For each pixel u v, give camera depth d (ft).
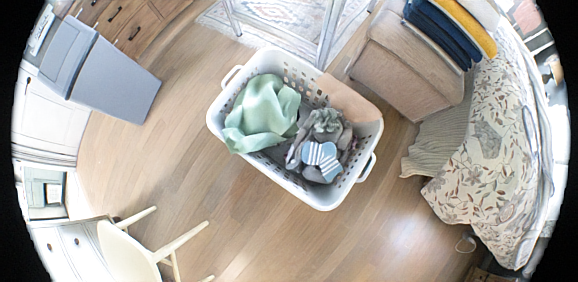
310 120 2.087
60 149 1.700
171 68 3.018
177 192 2.548
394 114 2.811
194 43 3.130
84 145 2.678
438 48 1.339
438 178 1.343
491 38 0.641
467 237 1.890
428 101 1.830
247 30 3.136
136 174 2.585
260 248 2.393
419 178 2.585
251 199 2.551
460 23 0.813
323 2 3.329
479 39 0.734
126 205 2.440
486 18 0.516
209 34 3.167
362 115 1.998
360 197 2.549
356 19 3.226
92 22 1.092
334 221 2.481
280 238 2.431
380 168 2.633
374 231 2.429
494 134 0.798
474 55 0.950
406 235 2.383
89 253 0.839
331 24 1.561
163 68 3.028
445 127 1.901
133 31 2.284
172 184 2.572
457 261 2.096
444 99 1.584
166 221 2.431
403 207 2.493
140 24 2.339
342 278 2.259
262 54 2.013
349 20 3.212
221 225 2.461
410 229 2.402
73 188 2.342
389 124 2.776
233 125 1.836
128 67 1.893
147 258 1.000
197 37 3.163
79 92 1.027
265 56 2.078
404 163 2.355
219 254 2.350
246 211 2.514
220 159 2.666
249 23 2.443
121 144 2.700
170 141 2.718
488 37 0.646
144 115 2.711
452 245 2.231
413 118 2.383
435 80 1.481
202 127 2.765
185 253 2.321
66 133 1.927
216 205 2.523
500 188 0.608
